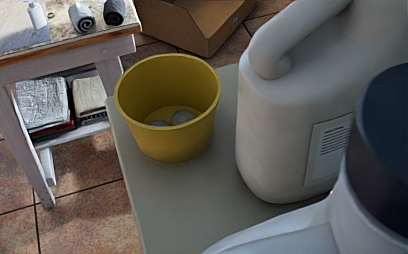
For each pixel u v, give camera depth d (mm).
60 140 2045
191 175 419
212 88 426
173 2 3035
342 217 118
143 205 400
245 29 2842
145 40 2806
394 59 302
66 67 1530
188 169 423
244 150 365
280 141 325
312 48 308
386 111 100
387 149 93
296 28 284
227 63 2641
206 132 411
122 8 1453
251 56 295
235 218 388
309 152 334
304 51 309
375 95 103
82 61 1535
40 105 2076
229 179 415
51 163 2020
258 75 312
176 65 442
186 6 3007
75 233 1959
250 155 358
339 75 297
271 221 203
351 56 297
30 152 1770
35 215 2026
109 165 2193
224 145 440
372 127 97
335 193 126
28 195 2094
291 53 311
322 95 298
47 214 2025
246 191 405
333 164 356
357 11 291
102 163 2202
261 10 2966
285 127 314
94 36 1448
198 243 374
